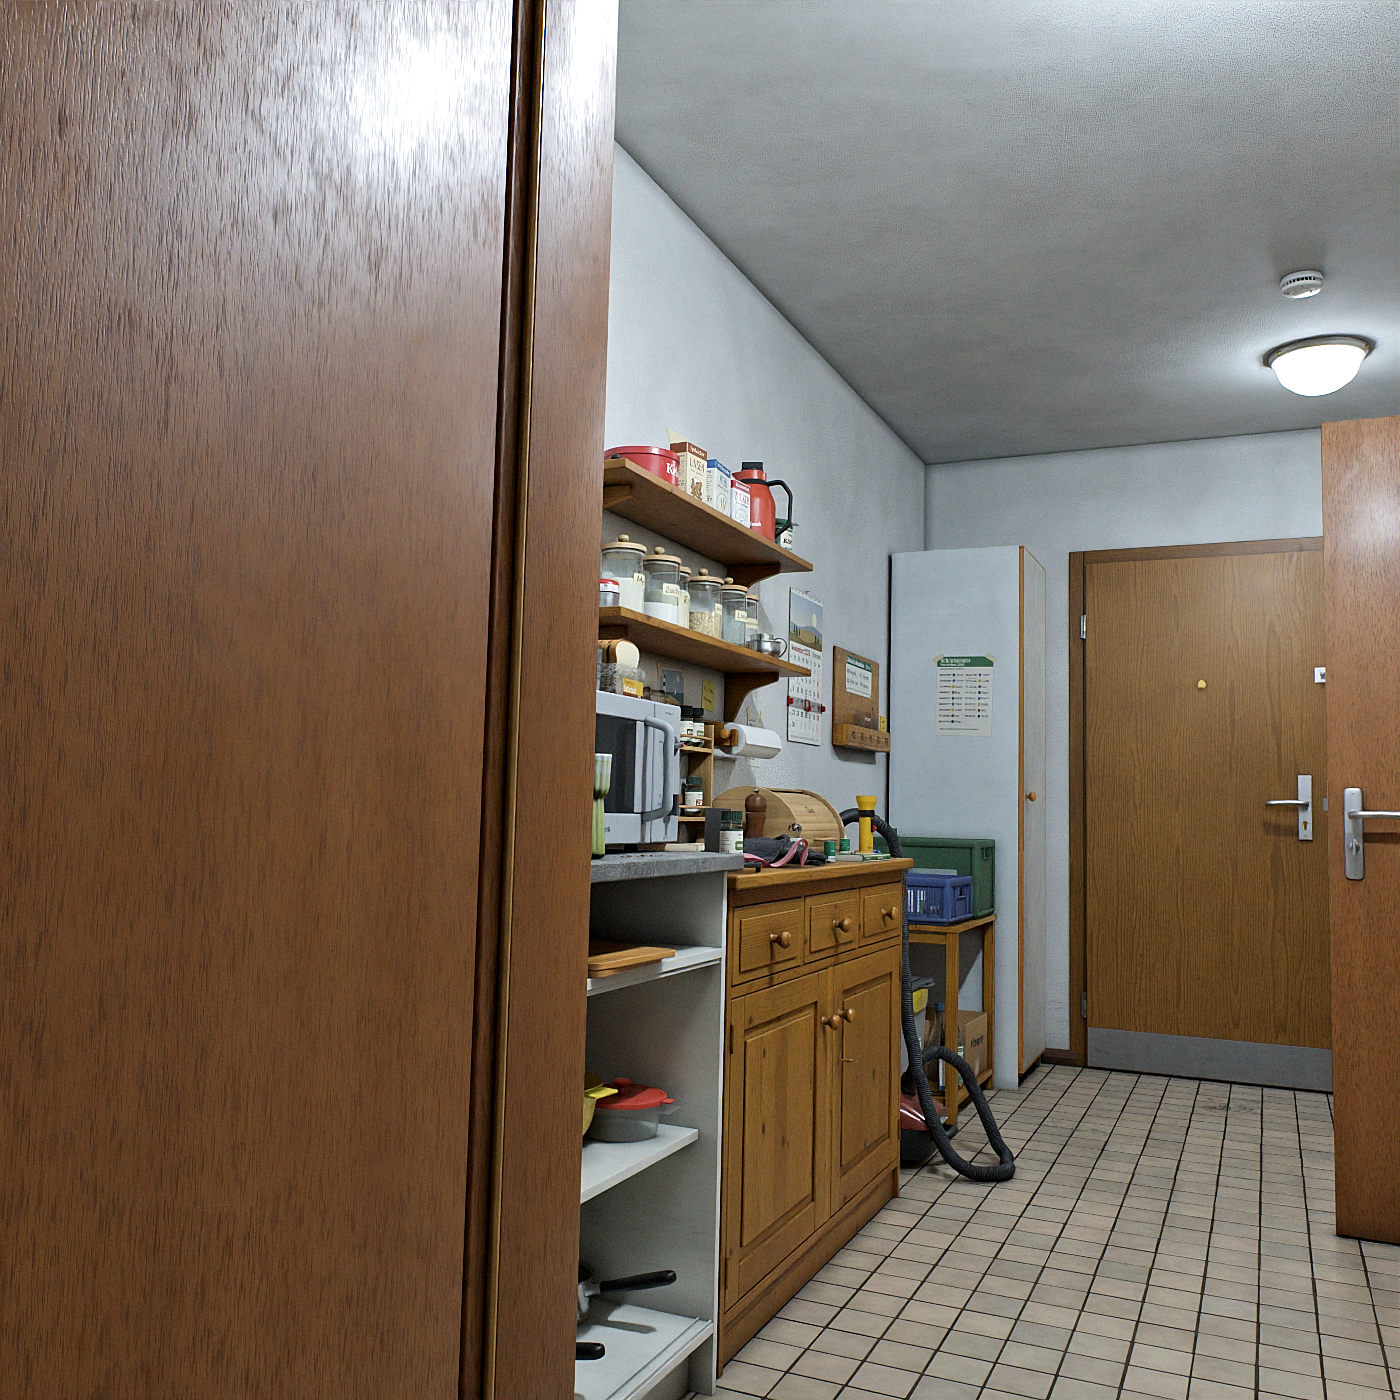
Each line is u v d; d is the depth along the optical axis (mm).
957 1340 2315
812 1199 2596
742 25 2390
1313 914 4574
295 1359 774
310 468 797
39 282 622
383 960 856
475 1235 977
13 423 608
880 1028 3052
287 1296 769
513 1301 1005
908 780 4702
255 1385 744
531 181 1061
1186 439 4915
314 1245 791
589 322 1140
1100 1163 3526
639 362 2909
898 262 3401
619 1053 2197
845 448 4340
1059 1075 4716
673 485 2598
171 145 698
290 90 785
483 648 971
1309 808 4603
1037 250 3308
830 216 3148
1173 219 3119
